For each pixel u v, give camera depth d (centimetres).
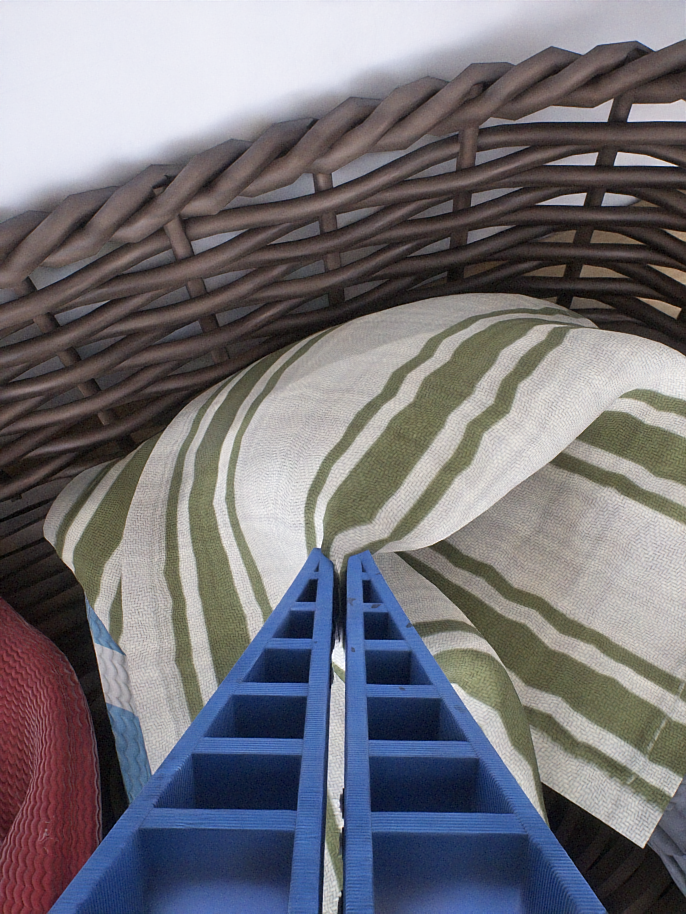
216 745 8.9
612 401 17.0
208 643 18.2
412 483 14.8
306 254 19.5
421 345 17.4
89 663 20.2
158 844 7.7
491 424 15.5
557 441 16.2
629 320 23.4
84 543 19.5
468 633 15.2
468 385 15.9
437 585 18.1
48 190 17.8
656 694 16.5
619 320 23.5
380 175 18.8
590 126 18.8
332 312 21.4
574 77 17.7
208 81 17.1
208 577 18.7
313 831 7.6
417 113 17.8
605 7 19.7
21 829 16.5
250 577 18.2
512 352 16.4
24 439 20.9
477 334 17.2
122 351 19.7
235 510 17.9
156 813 7.8
